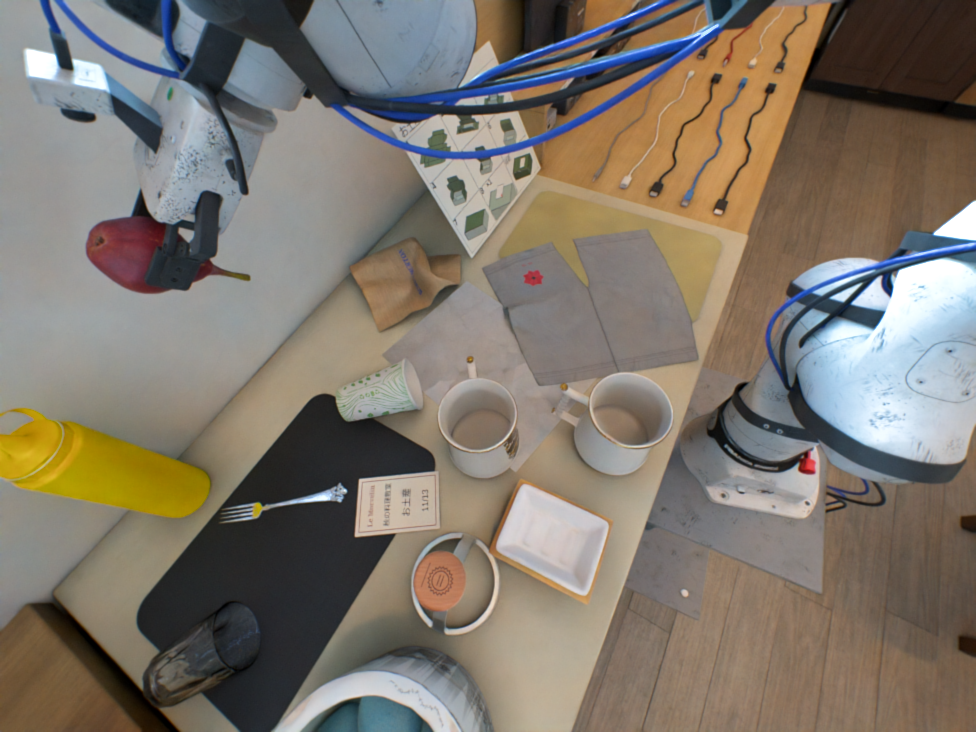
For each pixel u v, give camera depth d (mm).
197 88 265
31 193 362
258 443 600
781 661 1035
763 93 994
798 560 626
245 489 565
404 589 490
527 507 503
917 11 1839
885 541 1152
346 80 219
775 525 652
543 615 467
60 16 335
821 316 426
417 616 475
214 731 435
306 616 482
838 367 389
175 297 508
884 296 402
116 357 477
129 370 496
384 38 195
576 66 216
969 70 1897
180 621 489
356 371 651
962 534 1147
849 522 1183
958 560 1116
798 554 630
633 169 877
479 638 460
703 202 817
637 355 627
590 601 470
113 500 450
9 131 336
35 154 354
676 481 697
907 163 1928
